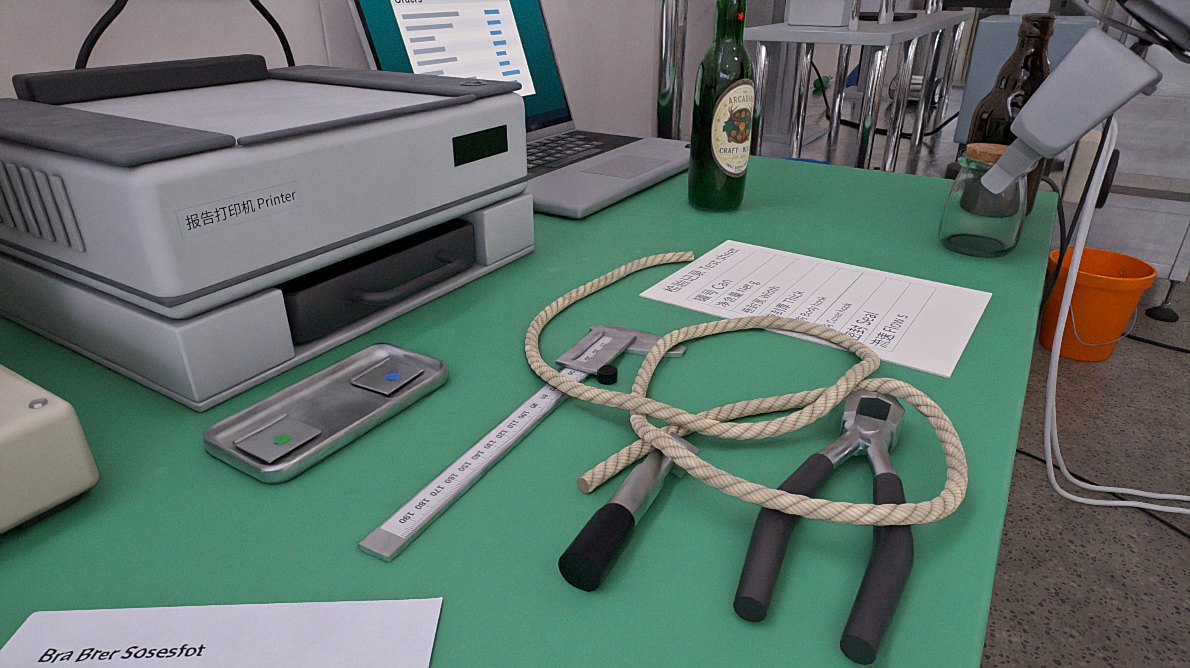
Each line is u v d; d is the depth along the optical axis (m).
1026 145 0.521
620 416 0.378
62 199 0.365
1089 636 1.223
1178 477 1.612
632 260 0.588
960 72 4.120
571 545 0.270
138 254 0.349
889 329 0.468
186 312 0.362
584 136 0.962
